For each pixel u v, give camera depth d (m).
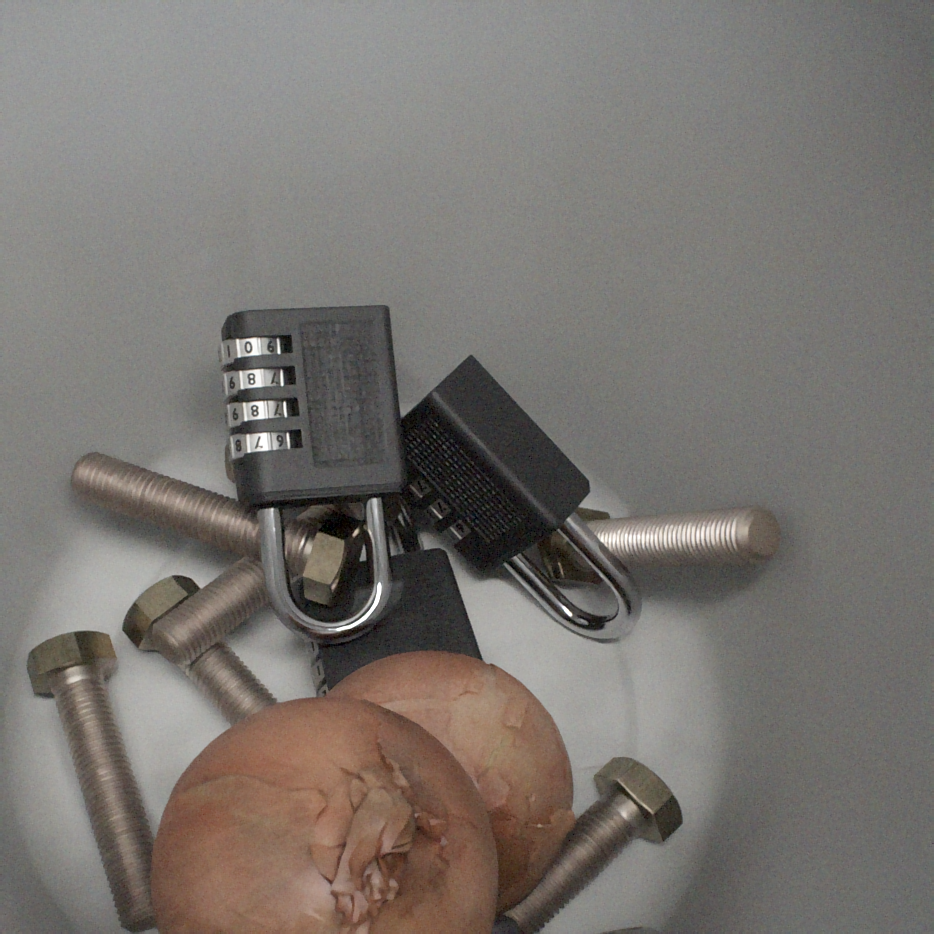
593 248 0.365
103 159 0.334
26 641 0.412
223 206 0.365
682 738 0.410
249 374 0.370
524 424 0.386
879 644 0.301
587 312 0.385
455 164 0.359
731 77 0.302
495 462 0.377
